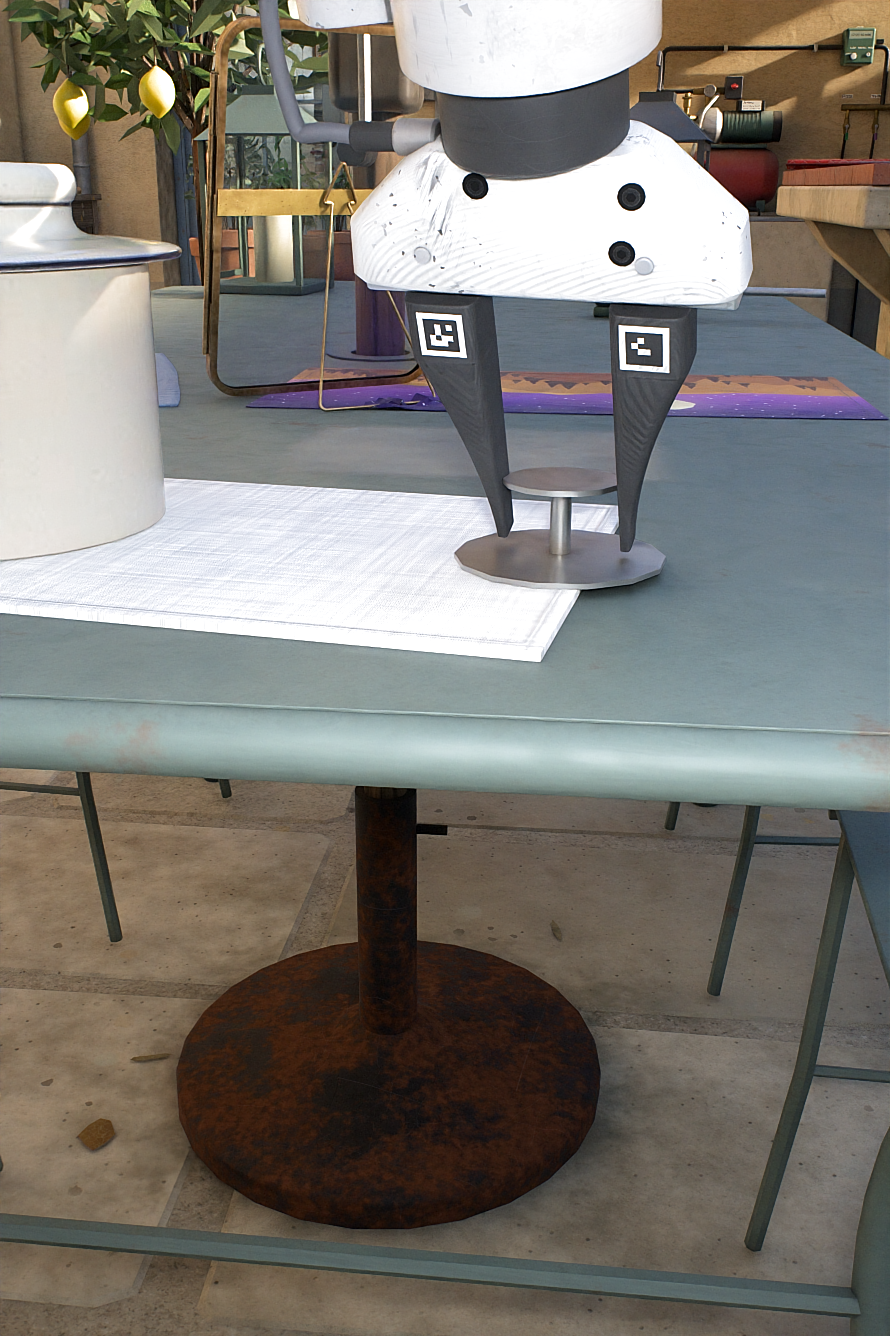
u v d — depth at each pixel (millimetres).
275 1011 1409
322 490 611
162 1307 1096
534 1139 1235
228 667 395
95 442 502
